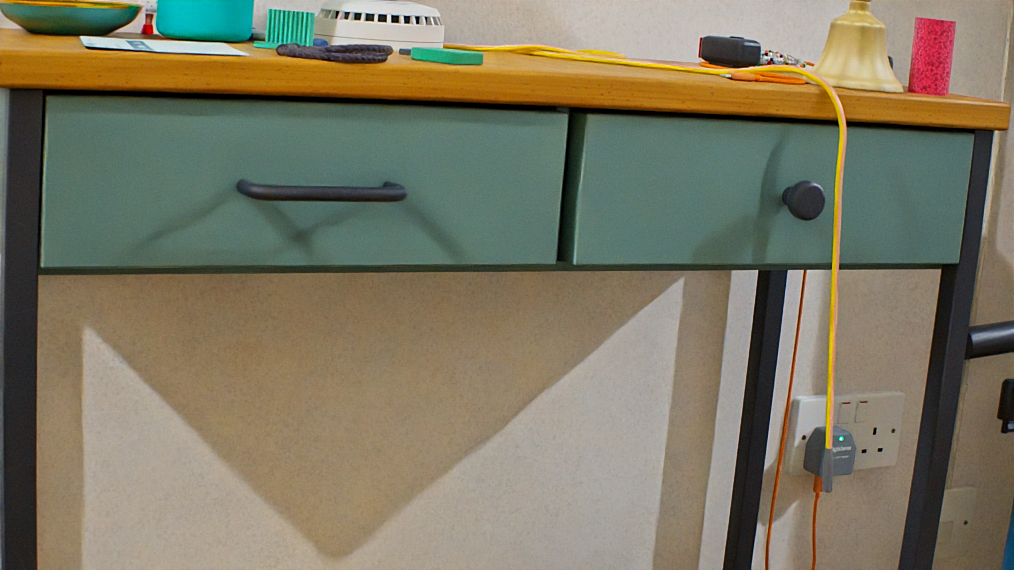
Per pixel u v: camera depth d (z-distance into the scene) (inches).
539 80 42.27
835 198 46.58
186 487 53.85
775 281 60.35
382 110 40.82
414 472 57.48
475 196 42.48
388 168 41.24
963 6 63.66
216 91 38.65
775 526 65.21
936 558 69.22
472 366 57.56
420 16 48.07
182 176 38.95
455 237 42.49
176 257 39.33
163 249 39.14
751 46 53.76
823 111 46.41
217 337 53.19
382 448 56.73
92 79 37.23
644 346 60.51
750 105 45.28
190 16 44.51
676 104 44.23
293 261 40.68
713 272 61.13
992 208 66.62
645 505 62.15
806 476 65.33
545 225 43.56
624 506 61.73
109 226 38.42
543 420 59.32
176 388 52.95
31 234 37.70
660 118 44.39
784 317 63.05
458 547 58.95
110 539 53.06
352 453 56.27
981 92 65.01
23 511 39.07
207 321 52.92
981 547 70.80
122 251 38.70
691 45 58.55
